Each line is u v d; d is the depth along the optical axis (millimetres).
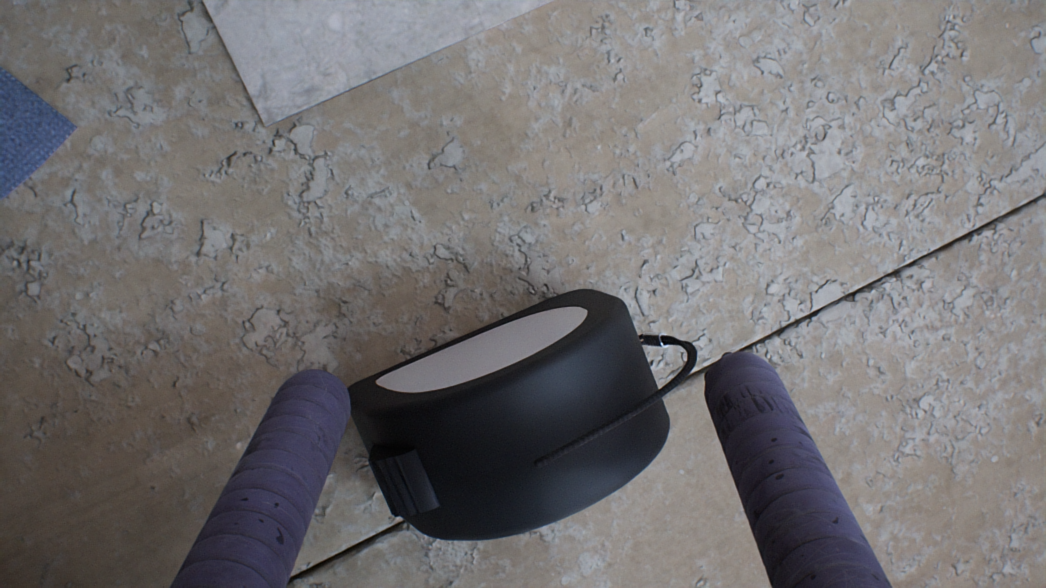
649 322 245
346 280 230
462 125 231
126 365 222
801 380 255
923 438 264
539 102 234
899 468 263
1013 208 263
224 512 143
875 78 251
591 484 177
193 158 220
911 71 252
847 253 254
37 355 218
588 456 177
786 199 249
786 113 247
